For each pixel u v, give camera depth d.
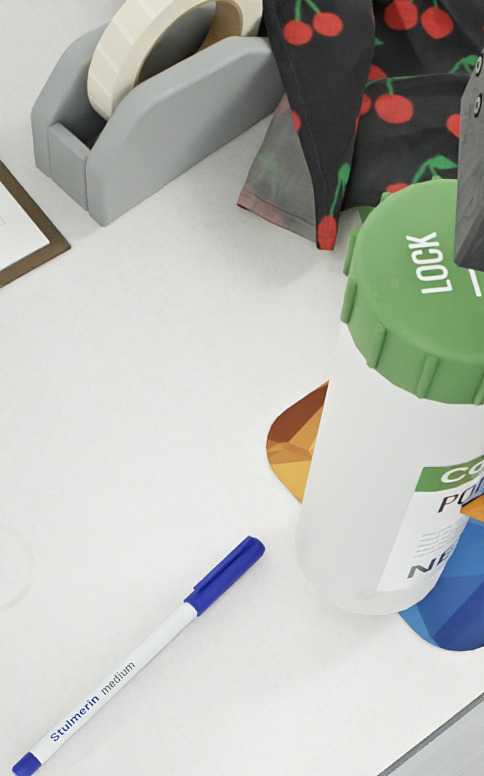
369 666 0.688
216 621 0.692
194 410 0.723
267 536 0.705
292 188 0.753
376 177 0.730
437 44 0.794
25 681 0.681
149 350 0.732
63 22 0.793
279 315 0.740
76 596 0.693
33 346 0.731
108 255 0.747
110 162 0.704
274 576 0.699
